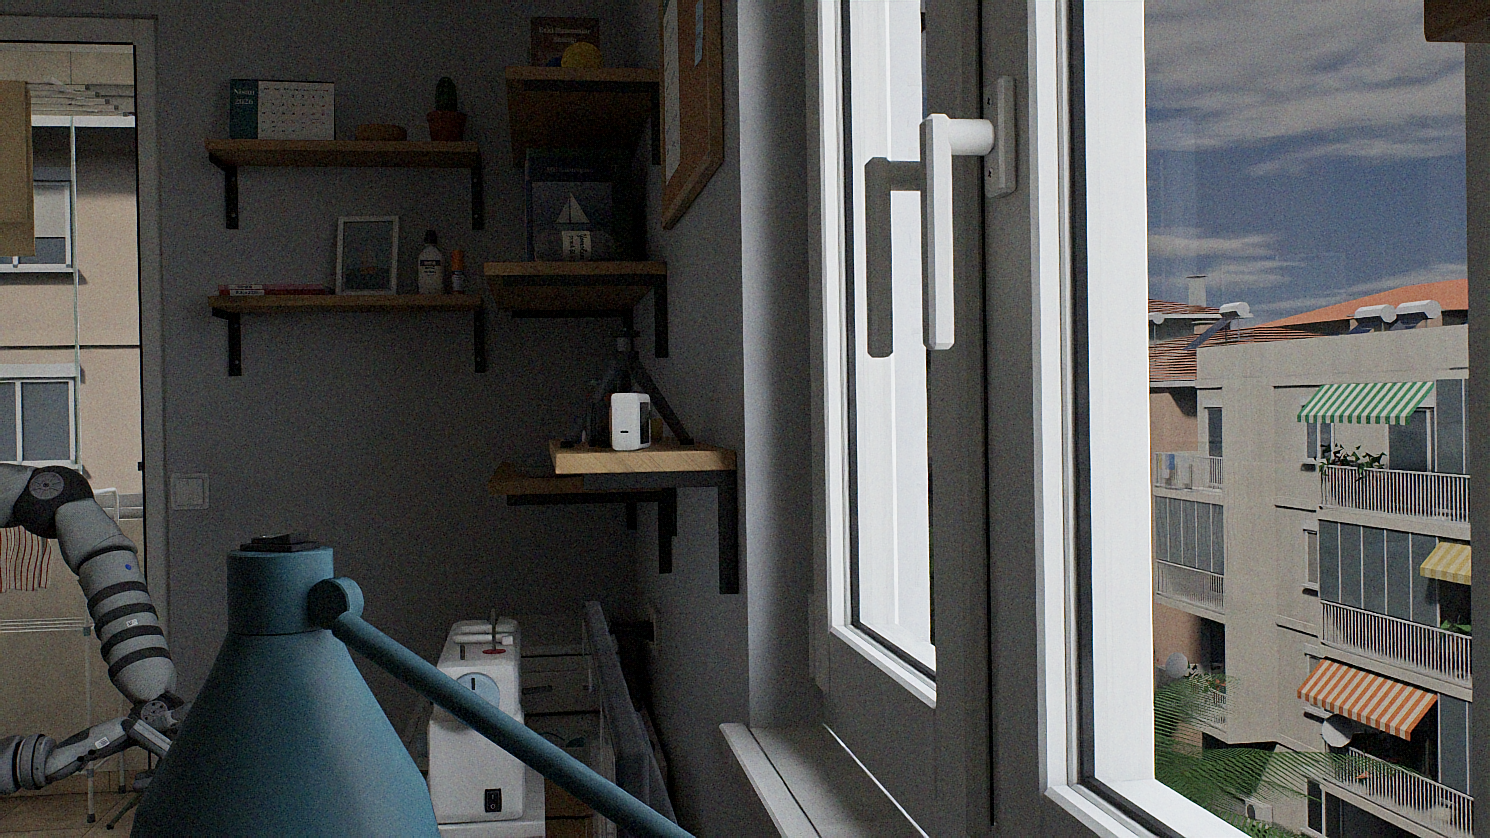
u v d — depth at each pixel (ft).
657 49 7.900
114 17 9.915
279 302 9.362
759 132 4.852
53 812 15.125
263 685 1.881
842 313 4.474
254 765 1.830
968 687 3.048
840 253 4.475
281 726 1.859
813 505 4.687
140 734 5.534
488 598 10.225
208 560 9.936
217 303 9.304
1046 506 2.590
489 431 10.217
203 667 9.937
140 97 9.940
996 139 2.667
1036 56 2.581
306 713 1.880
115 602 6.152
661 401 5.814
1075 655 2.600
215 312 9.438
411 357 10.132
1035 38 2.582
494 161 10.208
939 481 3.213
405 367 10.126
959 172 3.039
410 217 10.123
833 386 4.471
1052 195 2.587
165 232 9.877
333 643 1.962
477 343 10.187
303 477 10.028
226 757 1.838
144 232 9.950
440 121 9.710
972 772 3.046
